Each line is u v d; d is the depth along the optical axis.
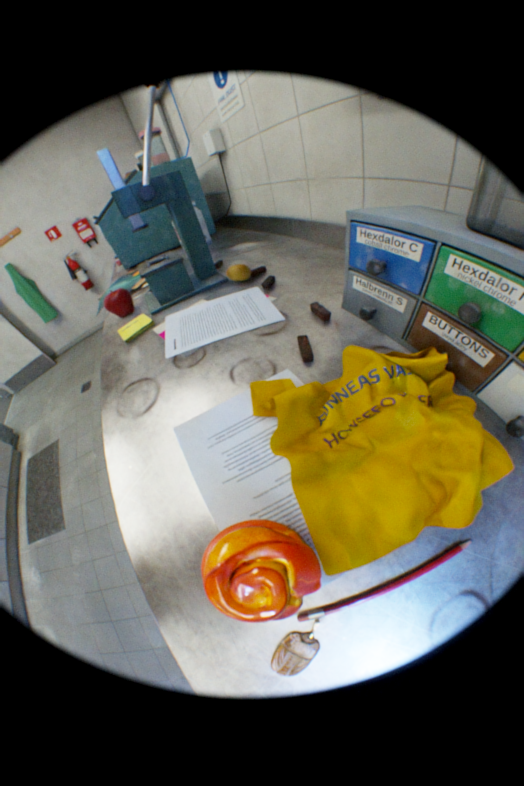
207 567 0.103
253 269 0.469
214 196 0.888
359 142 0.233
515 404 0.129
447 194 0.195
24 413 1.814
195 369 0.313
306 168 0.388
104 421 0.289
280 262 0.504
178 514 0.189
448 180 0.174
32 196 1.016
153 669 0.392
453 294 0.150
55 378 2.055
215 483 0.204
